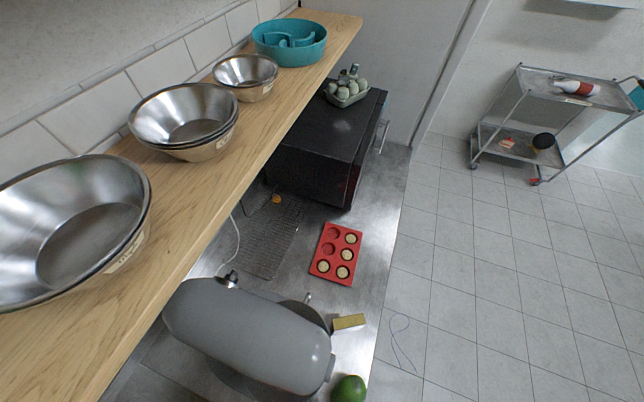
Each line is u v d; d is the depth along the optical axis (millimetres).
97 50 366
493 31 1863
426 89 967
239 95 479
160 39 452
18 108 307
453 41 826
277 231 890
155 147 342
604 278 1733
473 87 2208
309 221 919
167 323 422
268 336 389
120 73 402
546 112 2154
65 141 358
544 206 2109
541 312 1584
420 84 960
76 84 352
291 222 915
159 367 638
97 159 308
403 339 1472
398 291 1643
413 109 1050
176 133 420
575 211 2084
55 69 328
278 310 432
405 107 1056
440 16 779
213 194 361
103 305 265
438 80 930
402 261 1773
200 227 327
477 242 1882
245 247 831
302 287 771
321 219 926
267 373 376
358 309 736
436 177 2284
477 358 1423
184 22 488
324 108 893
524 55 1907
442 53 854
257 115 481
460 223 1983
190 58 521
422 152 2489
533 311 1587
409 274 1716
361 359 660
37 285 264
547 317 1567
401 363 1399
